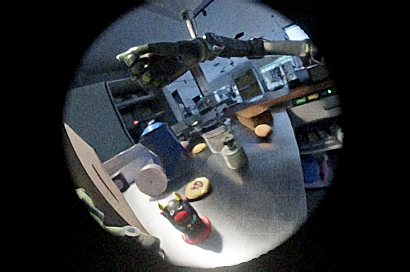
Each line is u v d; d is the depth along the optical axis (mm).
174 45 178
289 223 87
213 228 132
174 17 779
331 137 493
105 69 1525
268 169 197
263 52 375
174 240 129
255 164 233
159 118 2275
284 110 456
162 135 344
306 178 674
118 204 132
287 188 135
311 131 689
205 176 283
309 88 442
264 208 127
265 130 304
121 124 1314
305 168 661
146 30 1260
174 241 127
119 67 1734
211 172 289
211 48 221
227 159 256
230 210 152
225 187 211
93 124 984
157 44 161
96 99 1044
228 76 6668
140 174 273
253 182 187
